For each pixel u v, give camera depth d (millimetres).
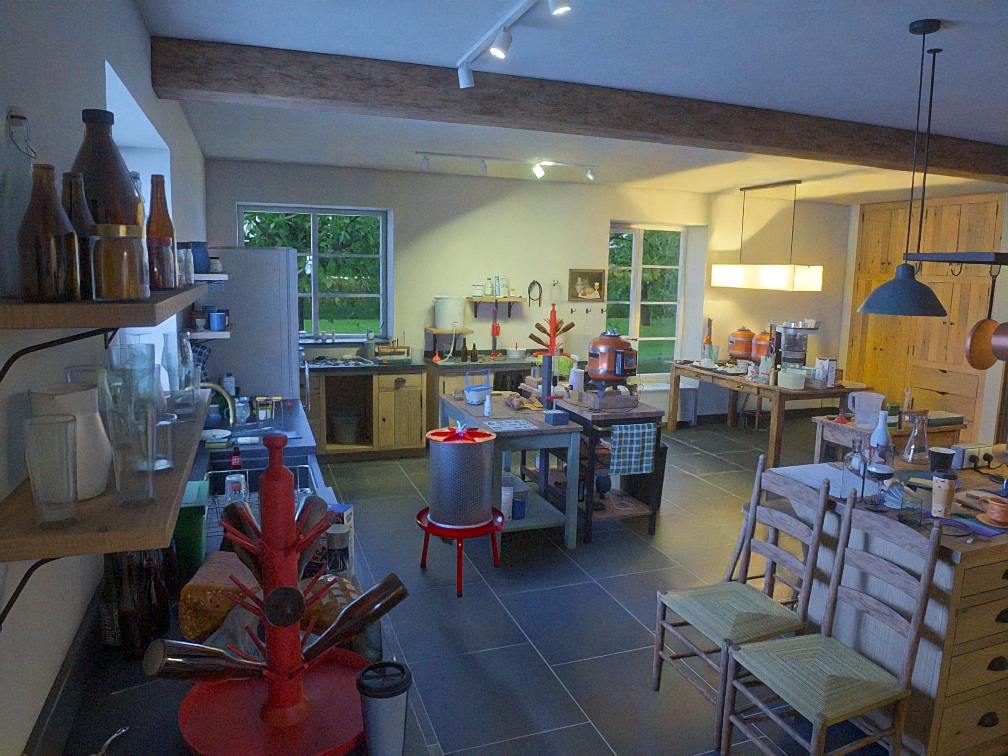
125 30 2127
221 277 3543
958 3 2163
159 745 1196
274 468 1218
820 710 2079
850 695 2150
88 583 1496
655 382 8289
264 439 1207
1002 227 6680
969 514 2457
